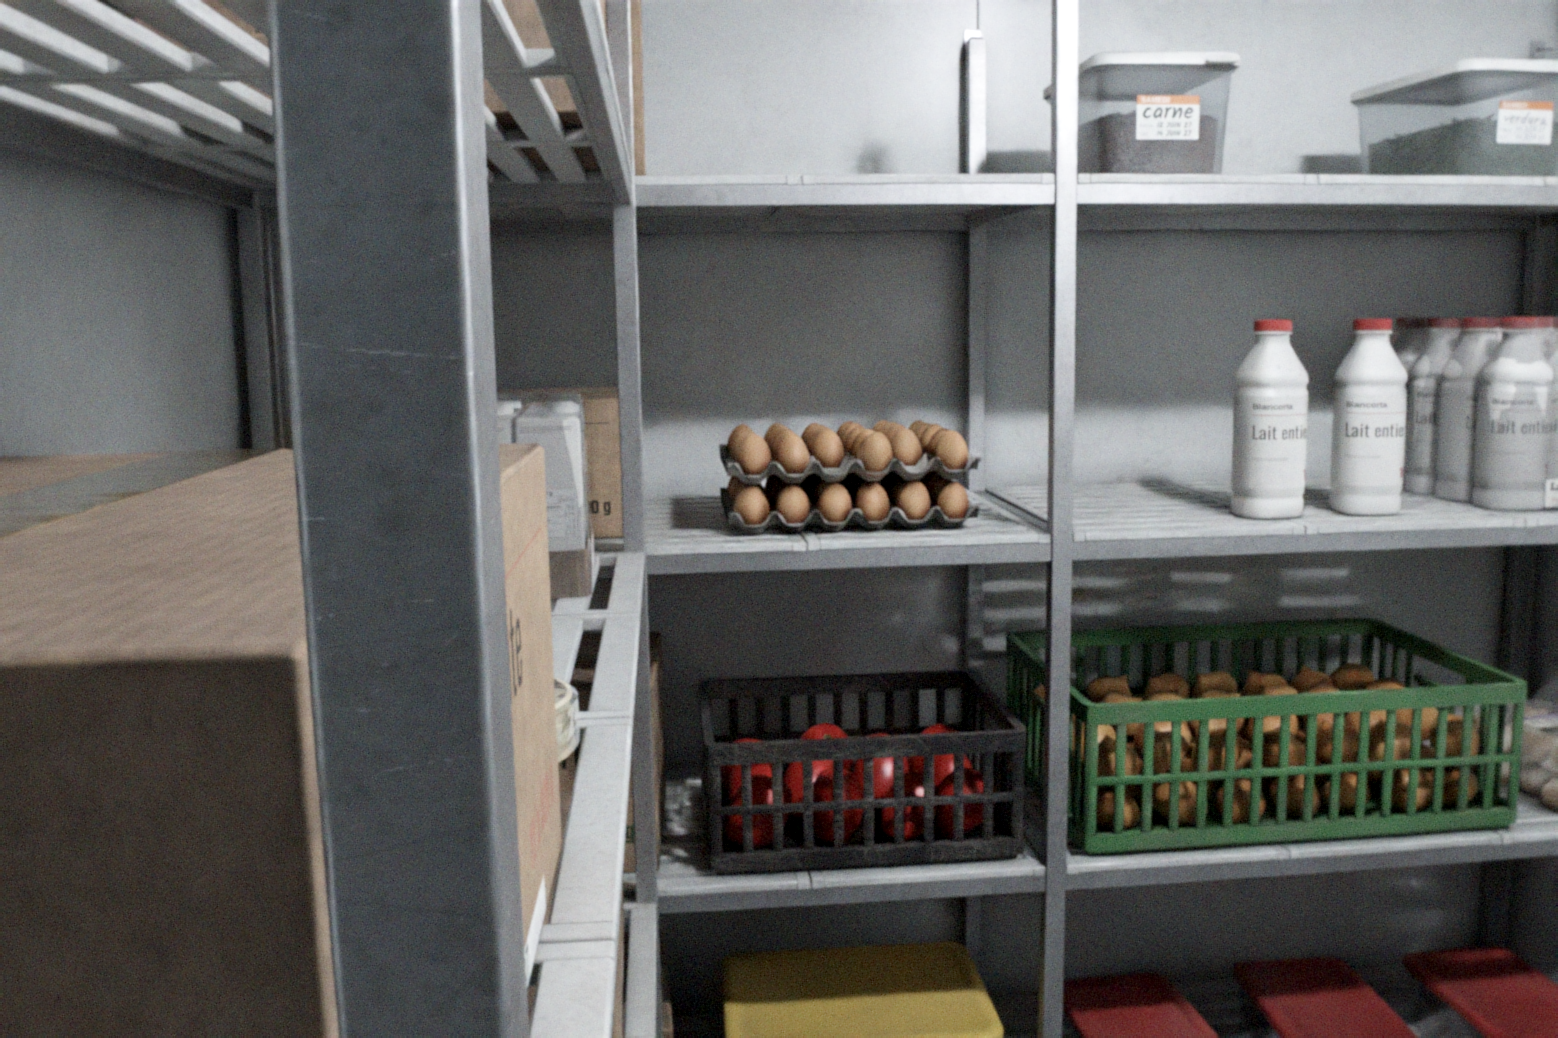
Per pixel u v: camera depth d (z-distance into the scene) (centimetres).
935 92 193.9
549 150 115.4
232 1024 23.5
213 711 22.6
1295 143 200.0
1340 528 160.1
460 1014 18.8
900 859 162.8
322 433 17.5
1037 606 206.7
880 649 205.3
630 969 138.5
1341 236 202.8
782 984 182.8
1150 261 200.5
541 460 60.7
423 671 18.1
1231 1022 205.2
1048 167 197.0
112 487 46.4
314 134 16.9
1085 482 204.6
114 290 110.3
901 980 183.3
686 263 194.1
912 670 206.3
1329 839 168.5
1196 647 203.4
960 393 200.7
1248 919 218.1
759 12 189.9
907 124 194.2
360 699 18.0
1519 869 218.7
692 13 189.1
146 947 23.1
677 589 201.0
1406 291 205.0
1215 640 203.2
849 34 191.5
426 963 18.7
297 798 23.0
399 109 17.0
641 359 195.5
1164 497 187.0
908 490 160.1
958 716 208.1
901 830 162.7
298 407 17.4
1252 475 164.2
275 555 31.9
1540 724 182.3
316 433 17.5
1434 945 222.3
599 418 156.3
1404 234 203.7
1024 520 167.4
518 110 93.7
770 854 161.1
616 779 74.4
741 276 195.1
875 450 157.6
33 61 71.9
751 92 191.4
